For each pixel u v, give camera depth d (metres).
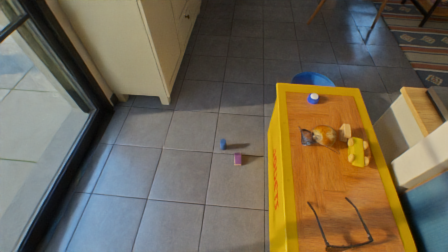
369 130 0.948
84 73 1.288
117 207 1.200
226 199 1.231
